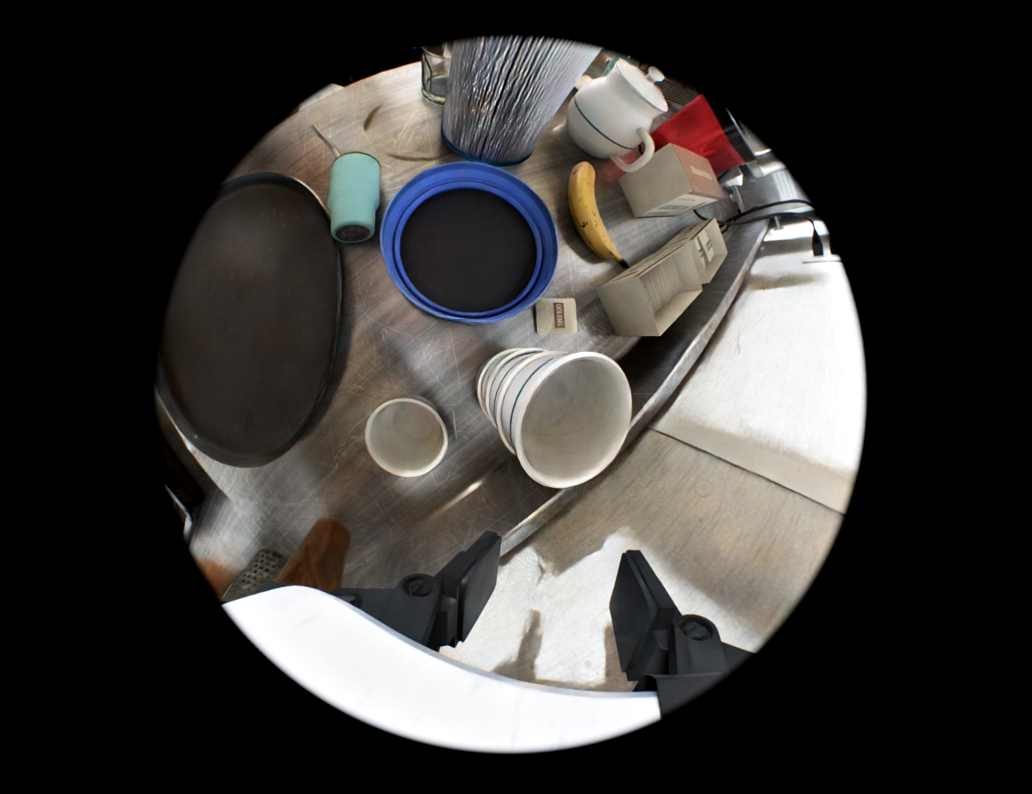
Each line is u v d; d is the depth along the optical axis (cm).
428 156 15.8
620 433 11.9
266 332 14.4
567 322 24.7
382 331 19.4
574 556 15.2
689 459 15.3
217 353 12.0
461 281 20.4
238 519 18.0
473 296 21.2
